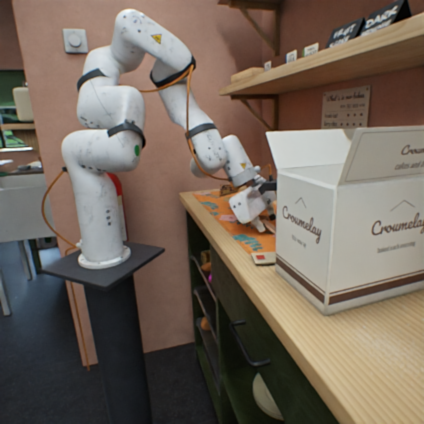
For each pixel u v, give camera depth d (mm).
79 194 673
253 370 1046
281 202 559
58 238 1348
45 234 1917
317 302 485
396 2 549
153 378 1464
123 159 637
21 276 2514
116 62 739
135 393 834
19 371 1526
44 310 2036
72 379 1470
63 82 1194
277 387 512
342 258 449
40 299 2168
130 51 715
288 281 569
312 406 401
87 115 674
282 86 976
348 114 887
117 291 736
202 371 1498
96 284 637
